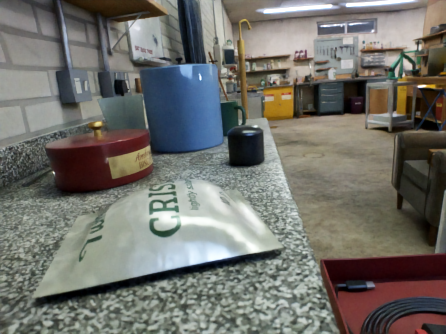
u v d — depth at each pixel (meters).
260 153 0.515
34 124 0.644
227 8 5.941
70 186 0.450
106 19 0.983
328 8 6.568
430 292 0.387
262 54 7.727
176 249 0.233
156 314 0.192
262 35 7.589
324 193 2.622
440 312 0.353
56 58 0.728
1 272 0.252
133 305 0.202
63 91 0.733
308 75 7.029
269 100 7.495
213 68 0.663
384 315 0.355
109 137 0.478
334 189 2.693
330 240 1.874
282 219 0.306
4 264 0.264
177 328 0.179
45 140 0.639
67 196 0.438
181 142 0.655
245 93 1.155
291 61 7.712
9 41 0.584
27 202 0.426
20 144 0.564
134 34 1.204
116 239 0.231
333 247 1.796
